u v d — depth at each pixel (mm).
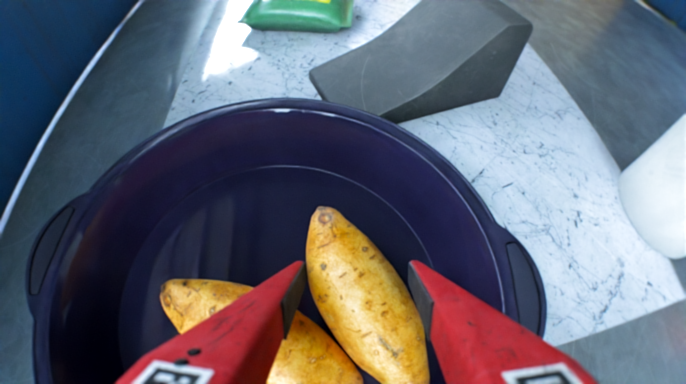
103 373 144
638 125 329
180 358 71
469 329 87
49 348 122
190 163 224
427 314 117
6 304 174
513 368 65
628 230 235
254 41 370
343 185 247
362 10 430
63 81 293
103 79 330
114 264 186
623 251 222
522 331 81
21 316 171
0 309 171
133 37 387
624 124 326
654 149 220
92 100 307
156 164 206
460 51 255
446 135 287
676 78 439
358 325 141
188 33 386
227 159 239
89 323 153
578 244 226
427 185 206
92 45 342
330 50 360
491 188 255
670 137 200
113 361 157
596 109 337
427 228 214
